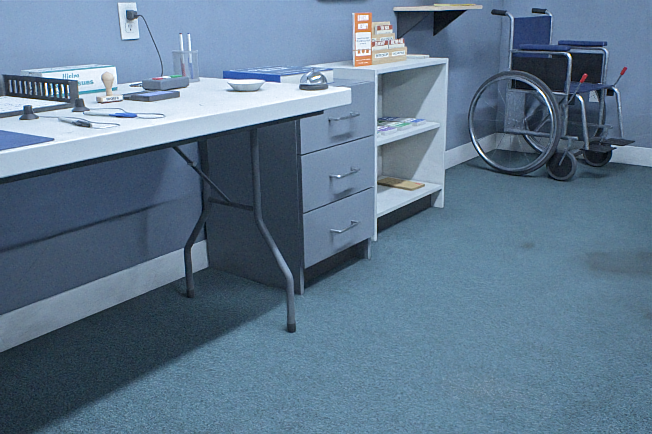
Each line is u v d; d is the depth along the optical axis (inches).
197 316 88.62
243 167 95.16
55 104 66.03
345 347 79.95
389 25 122.17
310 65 116.27
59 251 84.75
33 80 70.30
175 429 65.03
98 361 77.79
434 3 147.74
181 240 100.61
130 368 76.16
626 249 109.54
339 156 95.13
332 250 97.55
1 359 78.62
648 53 157.66
